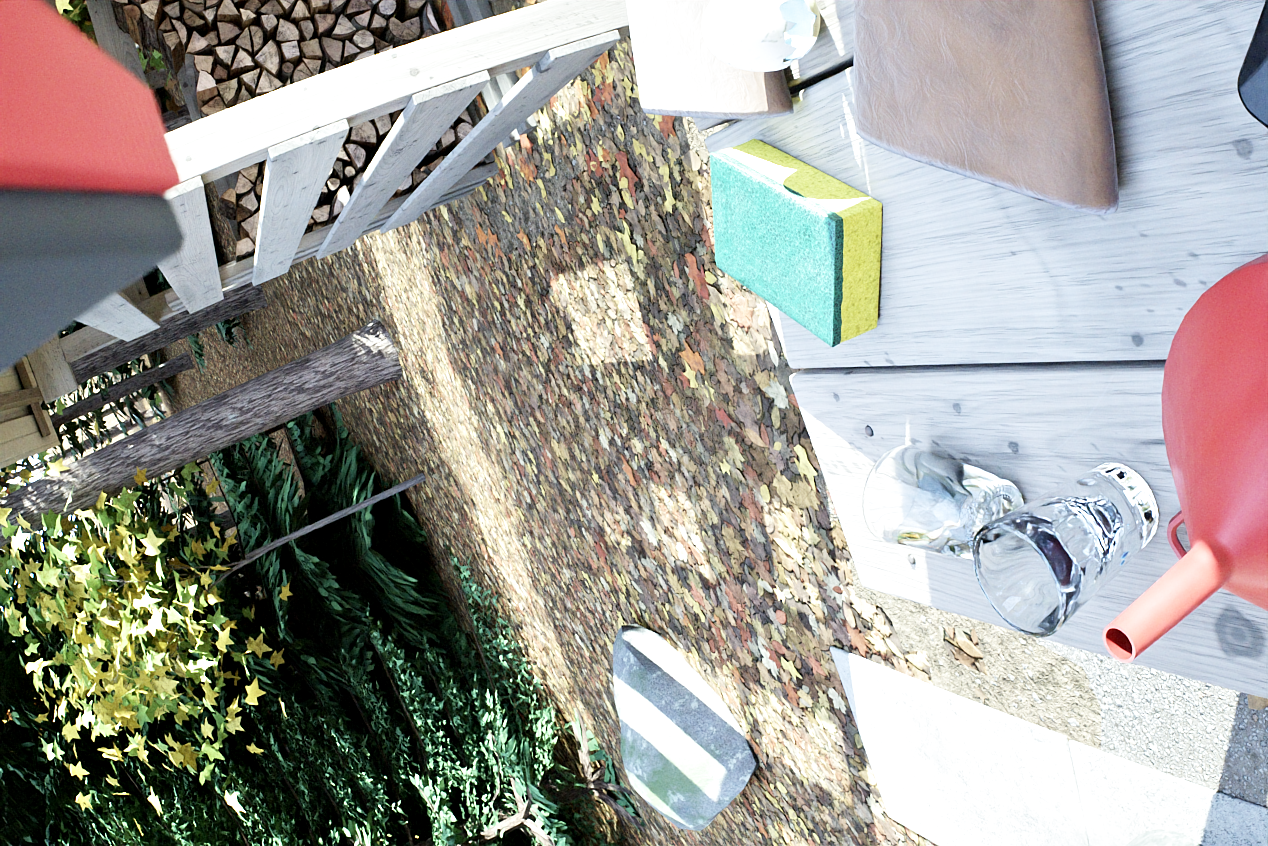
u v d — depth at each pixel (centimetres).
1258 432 26.2
